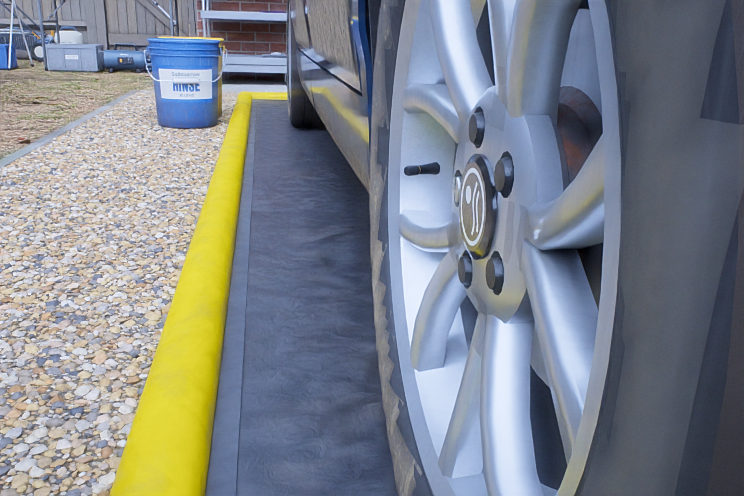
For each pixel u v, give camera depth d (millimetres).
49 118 3123
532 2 353
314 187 1953
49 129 2780
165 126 2971
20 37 7447
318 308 1124
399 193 682
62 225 1551
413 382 622
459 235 526
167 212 1674
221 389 860
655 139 204
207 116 2986
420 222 641
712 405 183
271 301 1141
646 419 212
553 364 324
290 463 724
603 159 269
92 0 7346
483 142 465
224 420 793
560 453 524
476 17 577
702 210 185
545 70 391
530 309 431
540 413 578
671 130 197
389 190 690
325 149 2556
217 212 1517
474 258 477
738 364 174
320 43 1317
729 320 176
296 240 1470
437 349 620
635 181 222
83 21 7485
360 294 1184
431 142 669
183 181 2010
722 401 179
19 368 912
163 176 2060
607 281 252
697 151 186
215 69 2972
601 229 312
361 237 1504
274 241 1459
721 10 176
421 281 674
